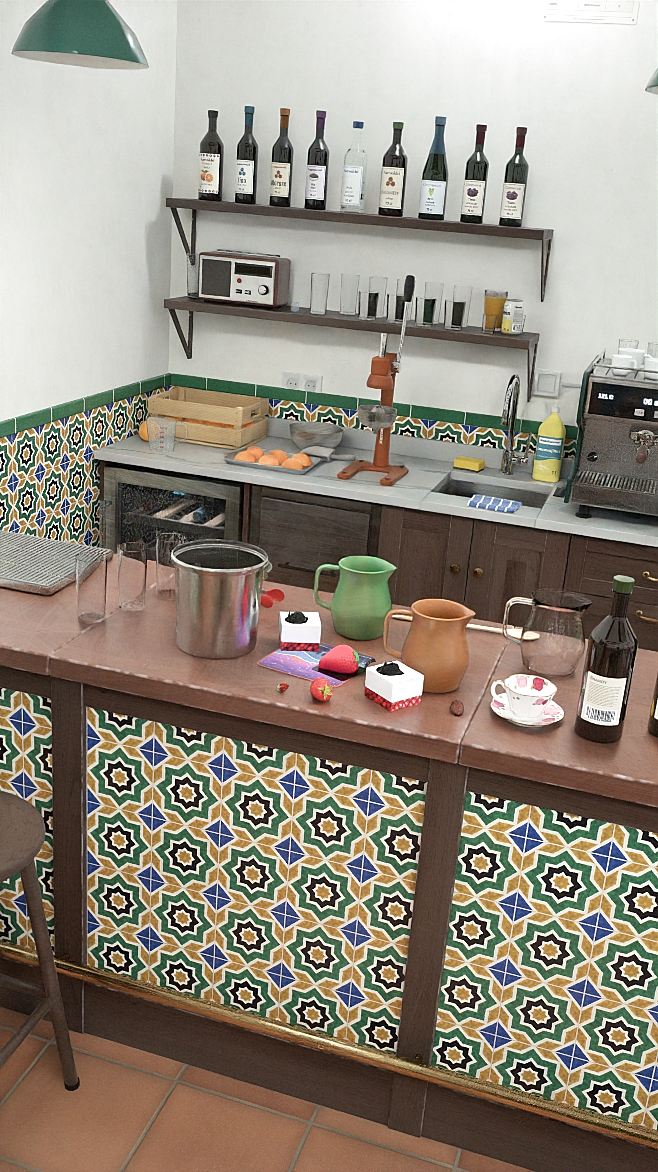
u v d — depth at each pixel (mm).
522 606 3475
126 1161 2138
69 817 2267
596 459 3463
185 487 3705
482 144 3545
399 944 2135
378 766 2017
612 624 1877
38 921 2116
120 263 3760
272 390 4130
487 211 3726
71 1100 2267
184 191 4022
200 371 4214
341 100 3761
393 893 2104
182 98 3922
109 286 3716
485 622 2443
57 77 3224
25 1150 2144
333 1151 2197
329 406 4084
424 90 3672
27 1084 2298
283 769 2095
